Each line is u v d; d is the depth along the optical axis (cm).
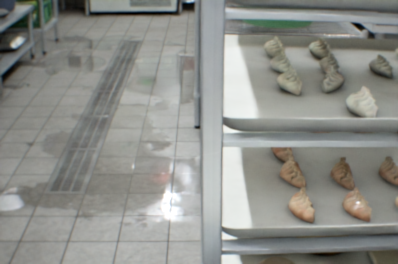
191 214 252.4
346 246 78.0
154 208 255.4
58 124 339.7
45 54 485.6
